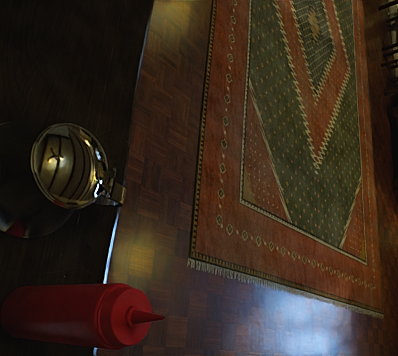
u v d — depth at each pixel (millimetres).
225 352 1896
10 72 489
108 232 559
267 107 2579
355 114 3875
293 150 2758
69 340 370
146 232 1648
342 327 2899
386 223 4069
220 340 1883
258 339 2109
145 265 1616
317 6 3570
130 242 1578
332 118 3403
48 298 392
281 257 2409
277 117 2660
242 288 2077
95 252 538
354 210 3441
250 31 2573
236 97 2321
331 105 3435
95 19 604
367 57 4531
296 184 2709
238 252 2092
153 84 1822
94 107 576
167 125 1848
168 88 1895
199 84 2083
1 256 446
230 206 2105
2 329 435
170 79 1917
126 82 631
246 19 2560
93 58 589
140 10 682
